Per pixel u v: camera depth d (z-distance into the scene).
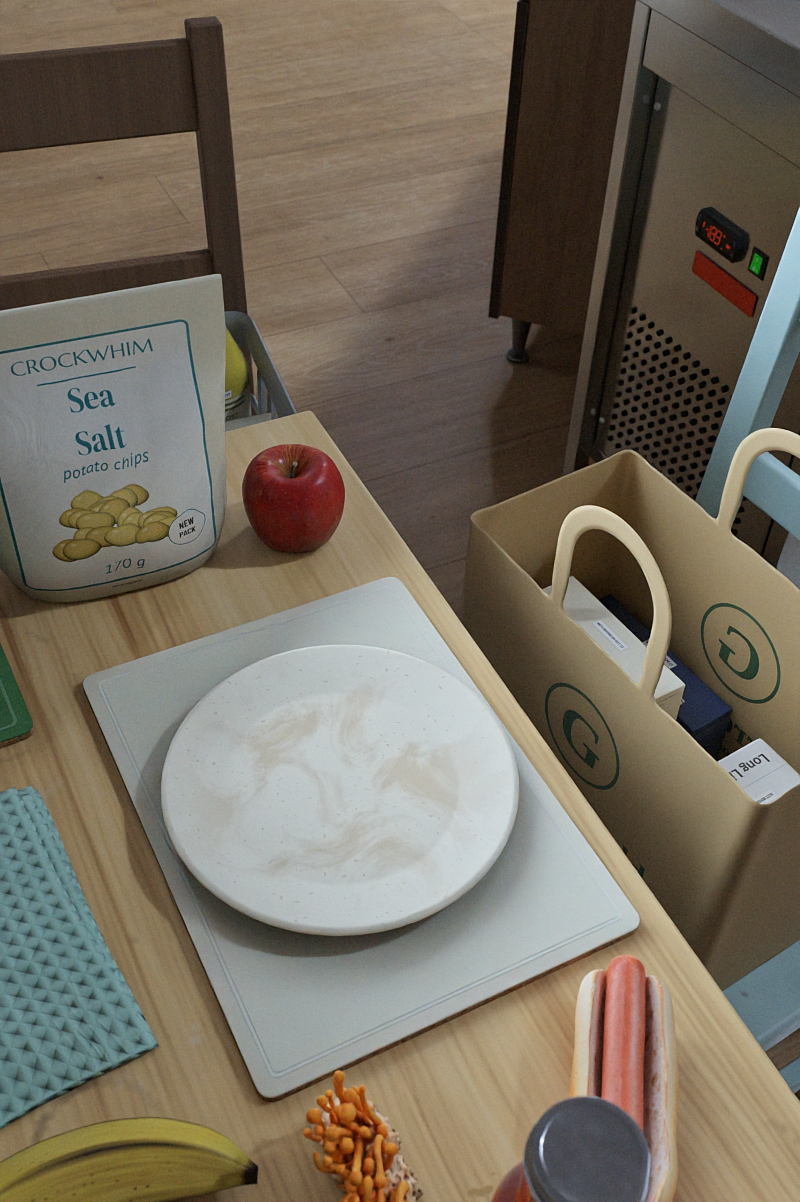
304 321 2.413
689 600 1.011
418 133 2.989
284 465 0.846
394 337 2.384
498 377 2.303
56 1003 0.623
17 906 0.660
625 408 1.835
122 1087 0.600
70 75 1.183
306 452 0.847
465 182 2.825
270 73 3.201
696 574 0.991
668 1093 0.576
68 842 0.695
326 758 0.723
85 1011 0.620
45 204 2.698
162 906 0.669
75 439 0.750
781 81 1.291
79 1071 0.601
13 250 2.562
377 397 2.249
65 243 2.587
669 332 1.684
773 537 1.622
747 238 1.492
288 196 2.755
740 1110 0.601
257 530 0.849
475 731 0.734
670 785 0.840
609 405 1.870
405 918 0.643
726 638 0.988
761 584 0.929
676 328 1.668
